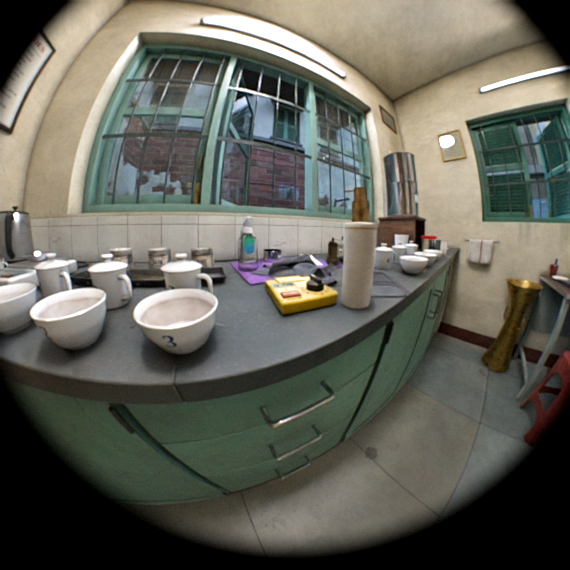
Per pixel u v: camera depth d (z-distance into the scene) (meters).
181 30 0.326
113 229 0.372
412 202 0.803
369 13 0.399
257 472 0.140
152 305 0.132
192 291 0.174
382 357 0.289
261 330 0.177
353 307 0.233
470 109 0.627
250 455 0.134
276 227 0.697
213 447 0.104
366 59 0.862
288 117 4.424
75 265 0.199
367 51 0.768
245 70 0.787
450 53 0.435
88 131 0.268
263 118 3.942
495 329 0.536
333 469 0.215
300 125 4.551
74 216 0.274
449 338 0.875
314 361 0.144
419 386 0.551
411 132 1.250
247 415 0.136
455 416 0.250
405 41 0.538
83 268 0.248
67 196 0.246
